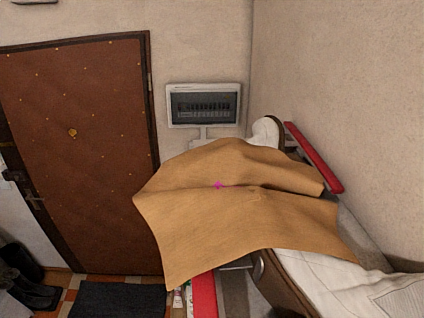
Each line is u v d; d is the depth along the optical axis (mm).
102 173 1270
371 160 338
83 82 984
